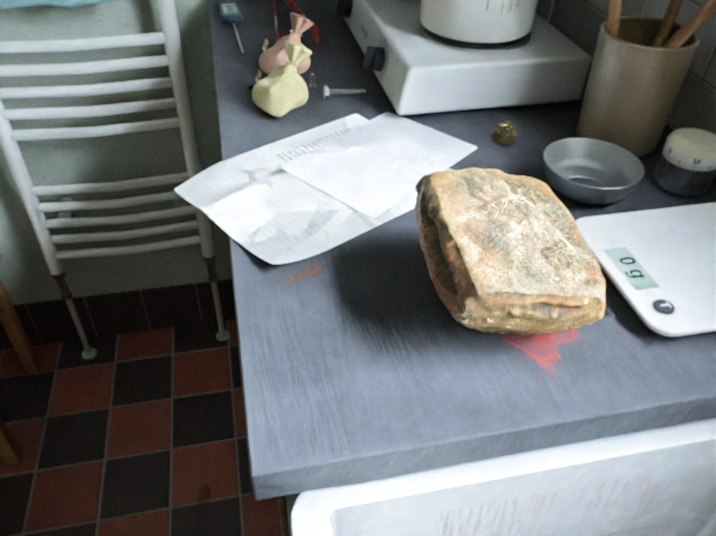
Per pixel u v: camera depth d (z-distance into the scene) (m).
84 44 1.168
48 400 1.584
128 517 1.351
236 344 1.741
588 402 0.492
